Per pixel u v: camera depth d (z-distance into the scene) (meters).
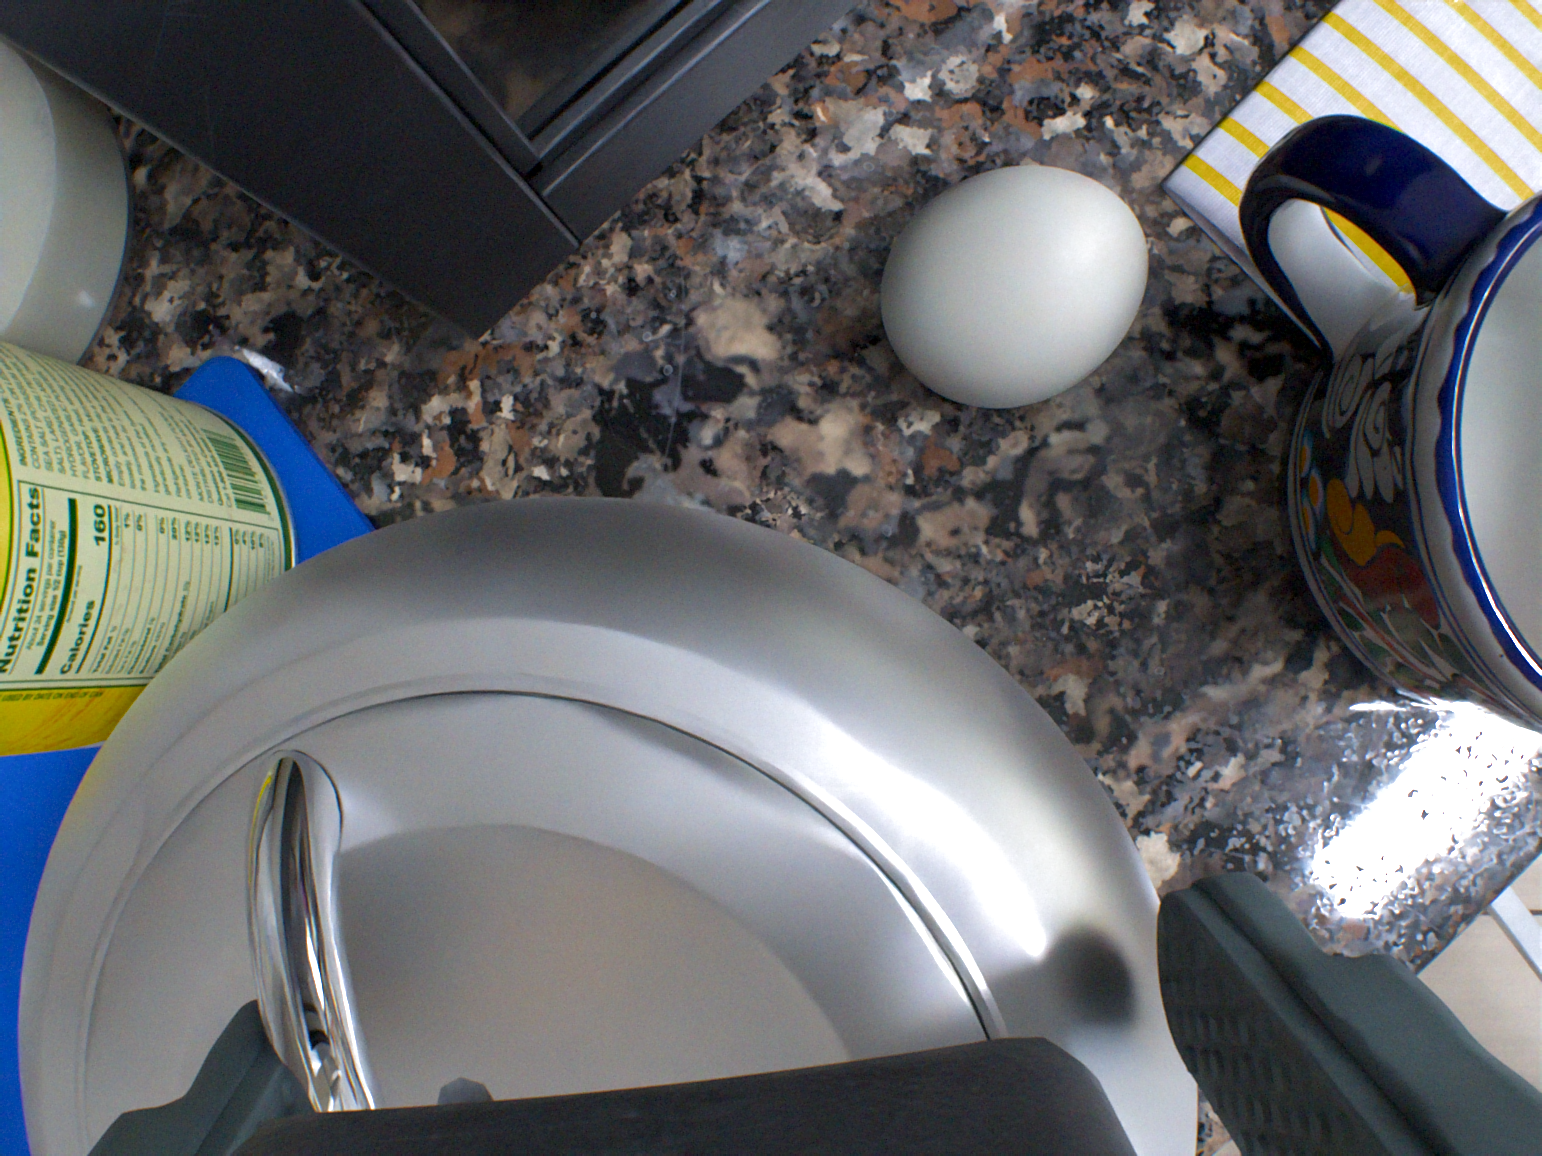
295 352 0.282
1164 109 0.259
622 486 0.270
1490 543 0.237
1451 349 0.159
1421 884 0.243
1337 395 0.211
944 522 0.260
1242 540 0.252
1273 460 0.252
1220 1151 1.086
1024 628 0.257
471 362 0.276
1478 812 0.242
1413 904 0.243
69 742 0.225
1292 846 0.247
